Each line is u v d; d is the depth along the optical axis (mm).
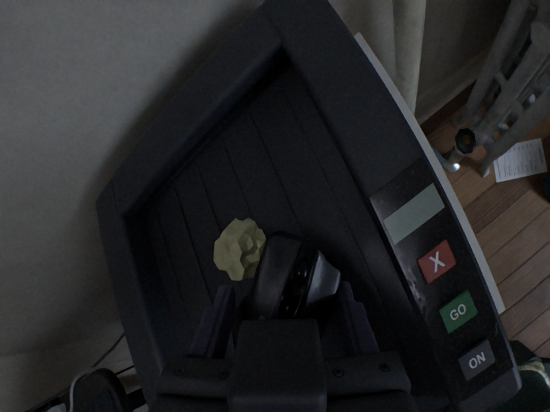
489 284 305
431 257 171
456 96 864
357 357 117
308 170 257
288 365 87
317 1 219
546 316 694
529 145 749
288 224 261
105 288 715
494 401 148
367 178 196
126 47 258
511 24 362
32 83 214
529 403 441
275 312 181
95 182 387
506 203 780
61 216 392
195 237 305
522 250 748
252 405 77
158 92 333
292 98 267
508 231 773
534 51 337
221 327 163
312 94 218
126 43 254
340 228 242
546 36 277
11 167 262
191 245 304
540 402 422
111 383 422
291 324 105
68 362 880
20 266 409
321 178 251
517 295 746
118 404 409
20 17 162
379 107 195
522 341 724
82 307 726
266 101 279
